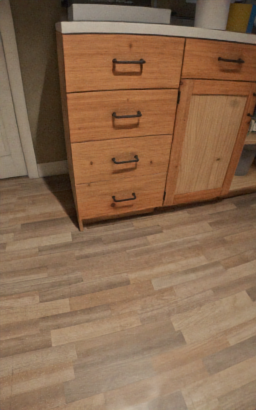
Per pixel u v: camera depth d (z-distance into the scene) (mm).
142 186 1121
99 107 843
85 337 789
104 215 1158
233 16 893
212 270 1040
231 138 1116
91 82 781
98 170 999
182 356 747
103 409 619
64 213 1303
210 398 647
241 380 685
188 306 900
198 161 1141
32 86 1238
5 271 983
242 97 995
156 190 1162
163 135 992
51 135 1441
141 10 793
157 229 1237
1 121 1314
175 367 718
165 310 886
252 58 887
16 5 995
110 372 700
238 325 834
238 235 1216
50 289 934
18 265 1014
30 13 1031
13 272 983
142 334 808
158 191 1169
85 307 883
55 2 1034
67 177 1580
